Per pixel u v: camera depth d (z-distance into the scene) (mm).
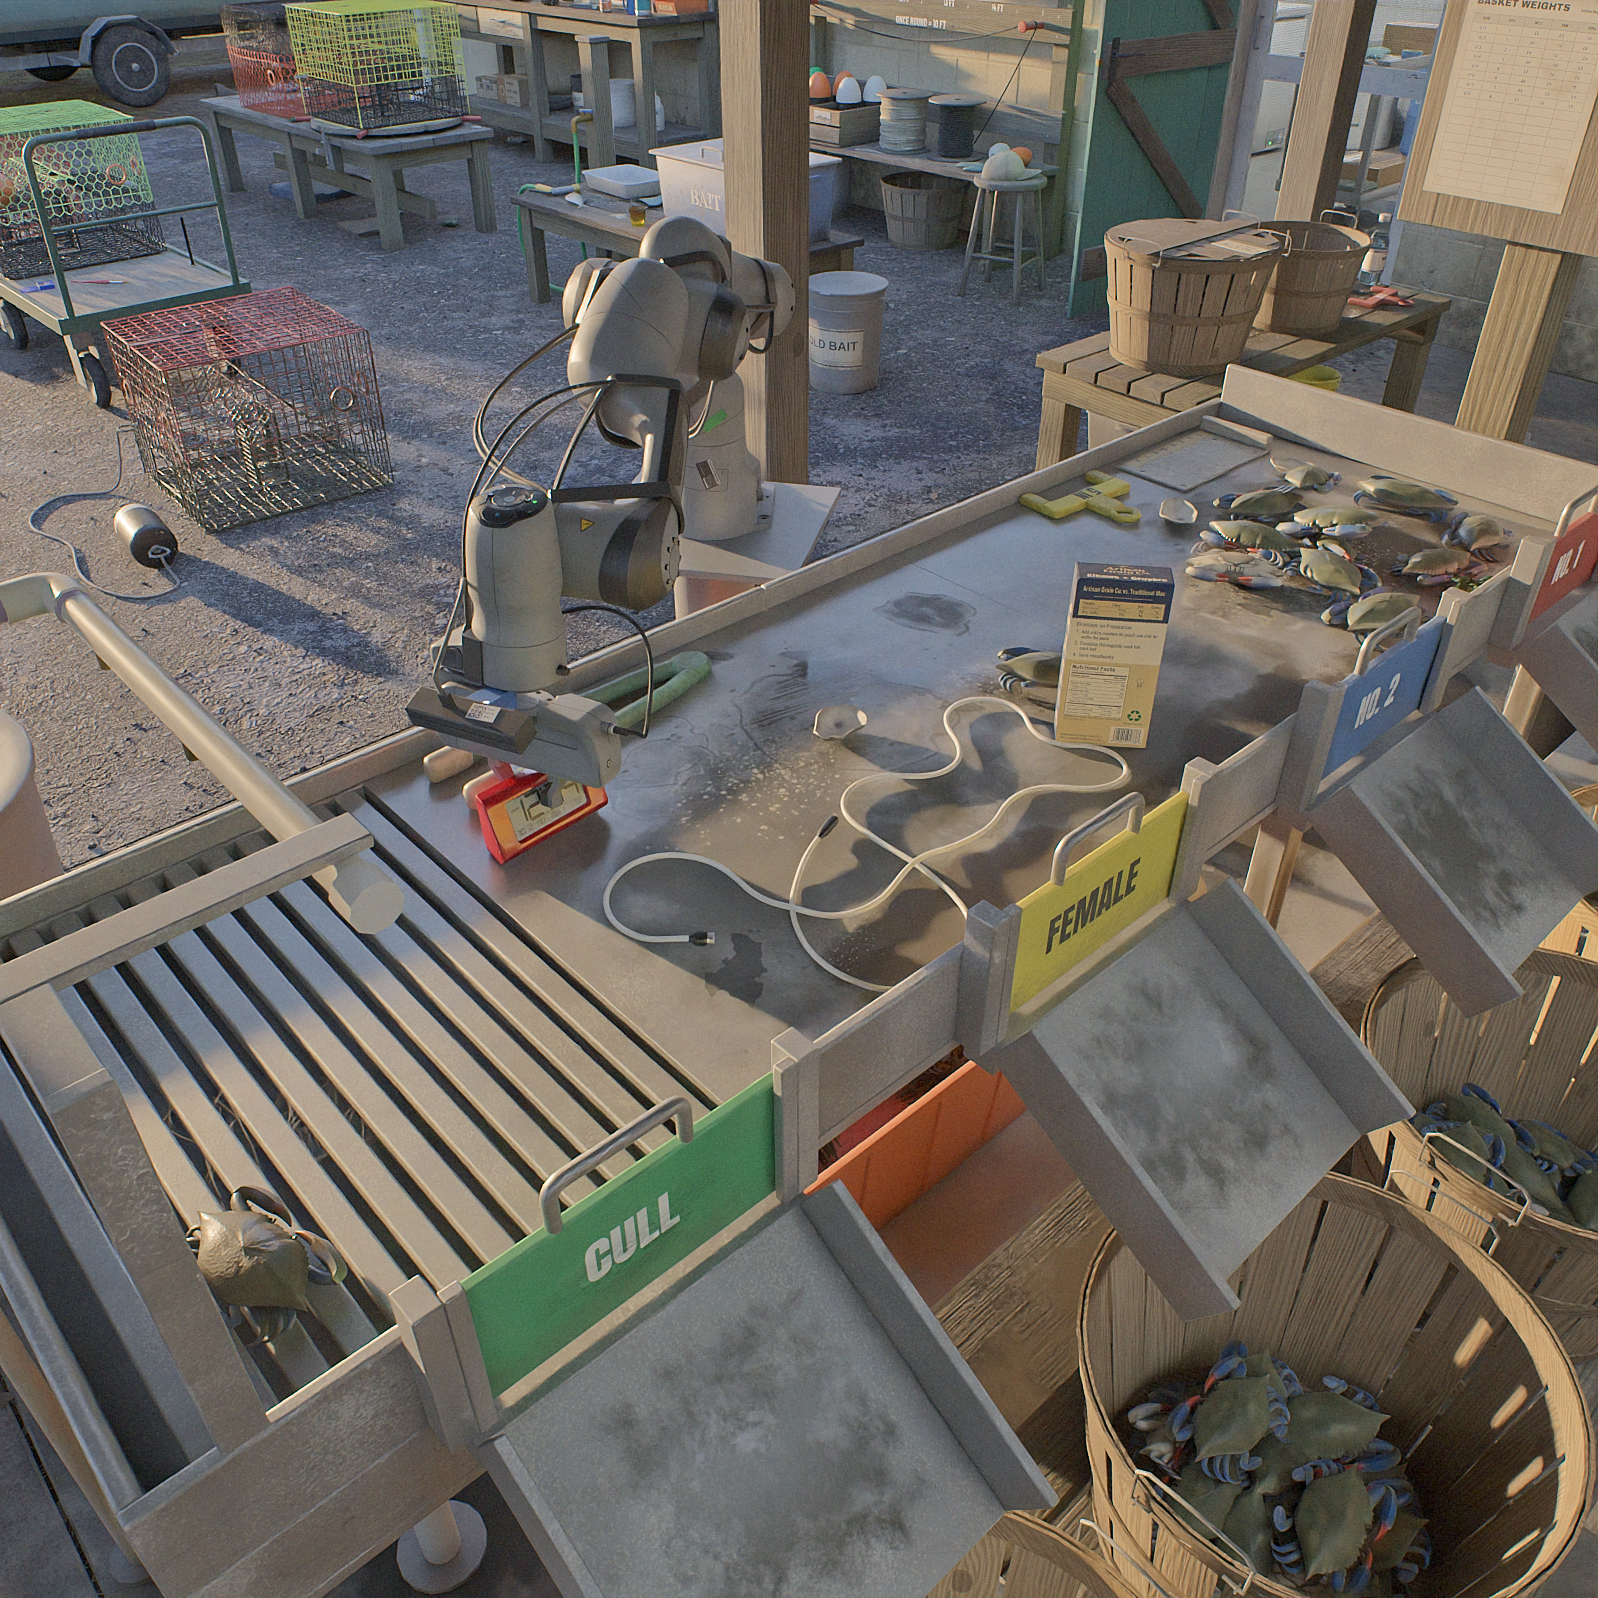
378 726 3160
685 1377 942
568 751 1305
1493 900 1485
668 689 1605
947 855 1378
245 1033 1175
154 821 2857
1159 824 1229
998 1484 973
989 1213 1707
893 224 6751
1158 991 1254
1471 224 2048
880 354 5404
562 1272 885
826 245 5050
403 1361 836
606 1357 929
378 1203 1029
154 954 1258
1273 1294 1477
